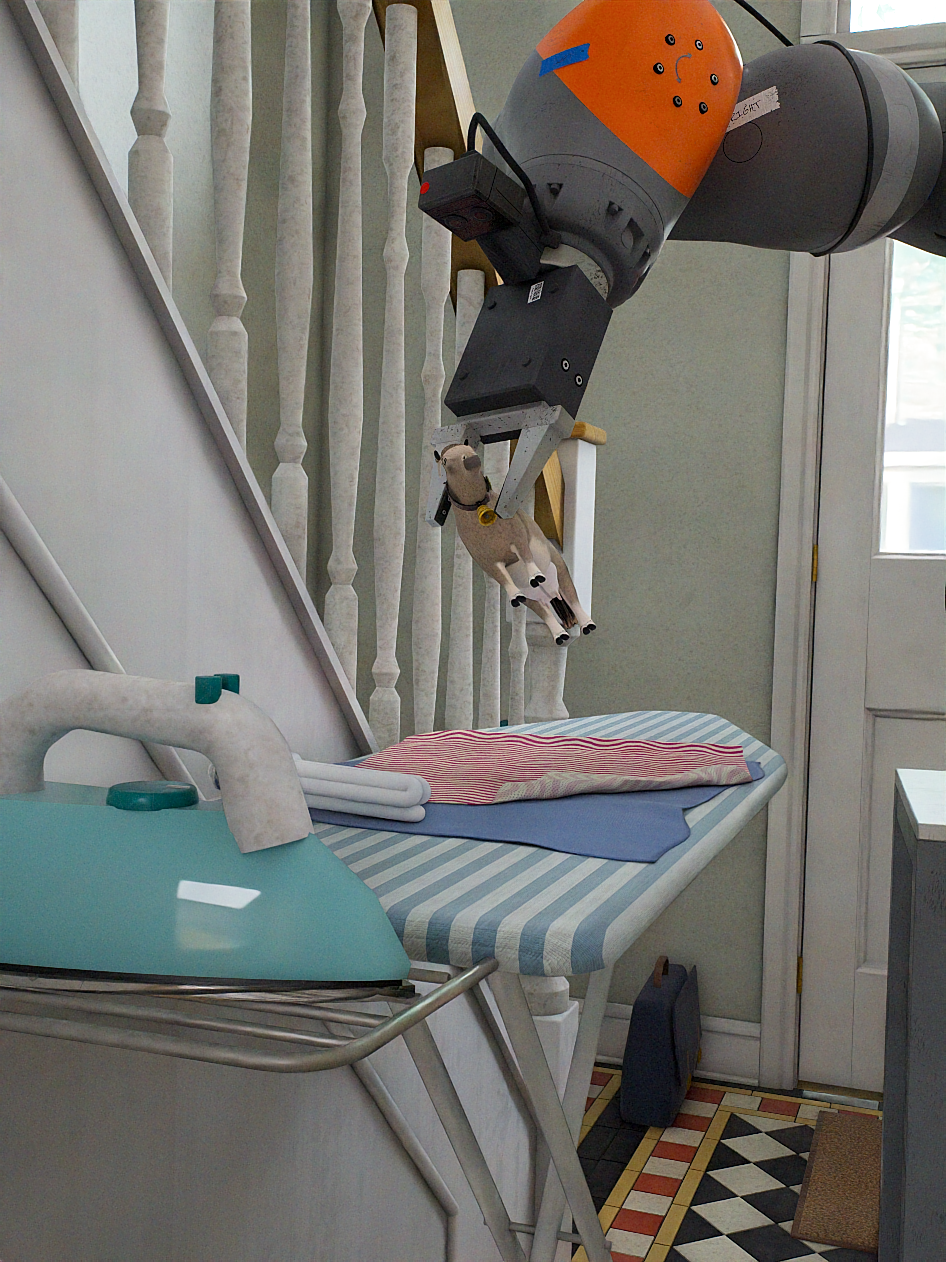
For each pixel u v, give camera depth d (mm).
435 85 1485
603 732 1516
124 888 603
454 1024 1634
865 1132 2652
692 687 2937
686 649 2938
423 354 3117
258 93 2877
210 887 600
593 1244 1233
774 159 936
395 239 1418
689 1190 2397
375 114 3136
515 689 1864
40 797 644
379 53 3128
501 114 892
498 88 3037
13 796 645
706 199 965
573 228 796
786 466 2835
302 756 1229
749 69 958
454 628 1647
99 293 921
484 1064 1745
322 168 3164
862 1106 2807
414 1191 1534
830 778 2847
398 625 3159
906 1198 1296
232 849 607
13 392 843
